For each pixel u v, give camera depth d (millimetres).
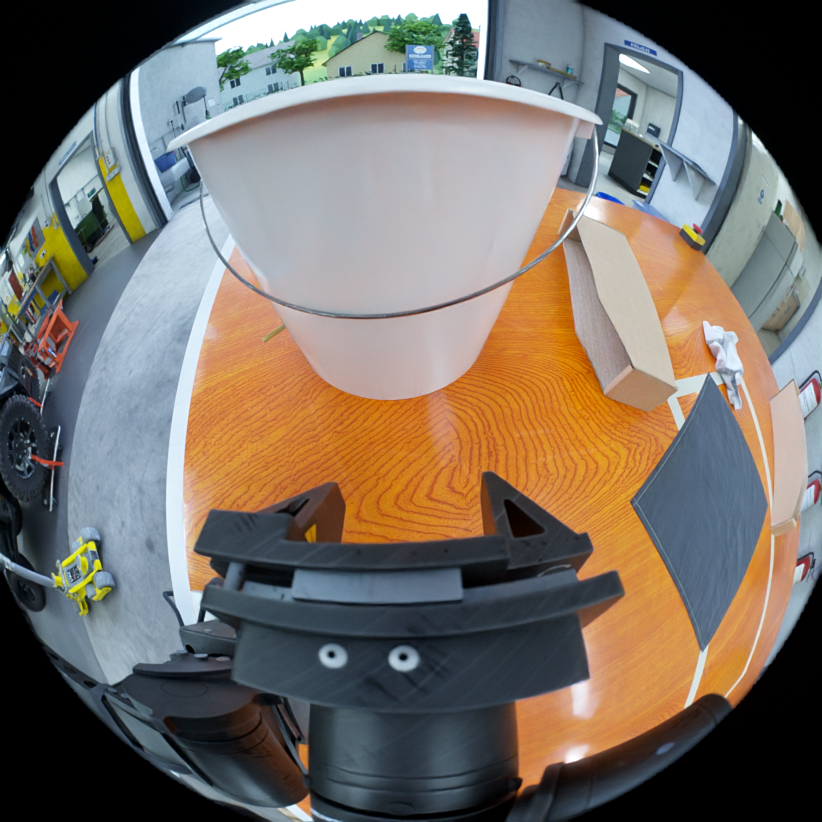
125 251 1887
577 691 165
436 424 288
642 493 253
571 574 62
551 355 323
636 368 245
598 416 292
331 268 137
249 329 338
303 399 298
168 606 718
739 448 267
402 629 51
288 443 278
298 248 126
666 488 253
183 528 235
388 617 53
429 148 79
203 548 67
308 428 285
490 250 144
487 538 67
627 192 2364
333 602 60
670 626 179
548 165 101
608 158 3279
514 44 852
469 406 295
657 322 283
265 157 76
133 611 659
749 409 298
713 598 177
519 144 82
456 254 137
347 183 91
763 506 216
